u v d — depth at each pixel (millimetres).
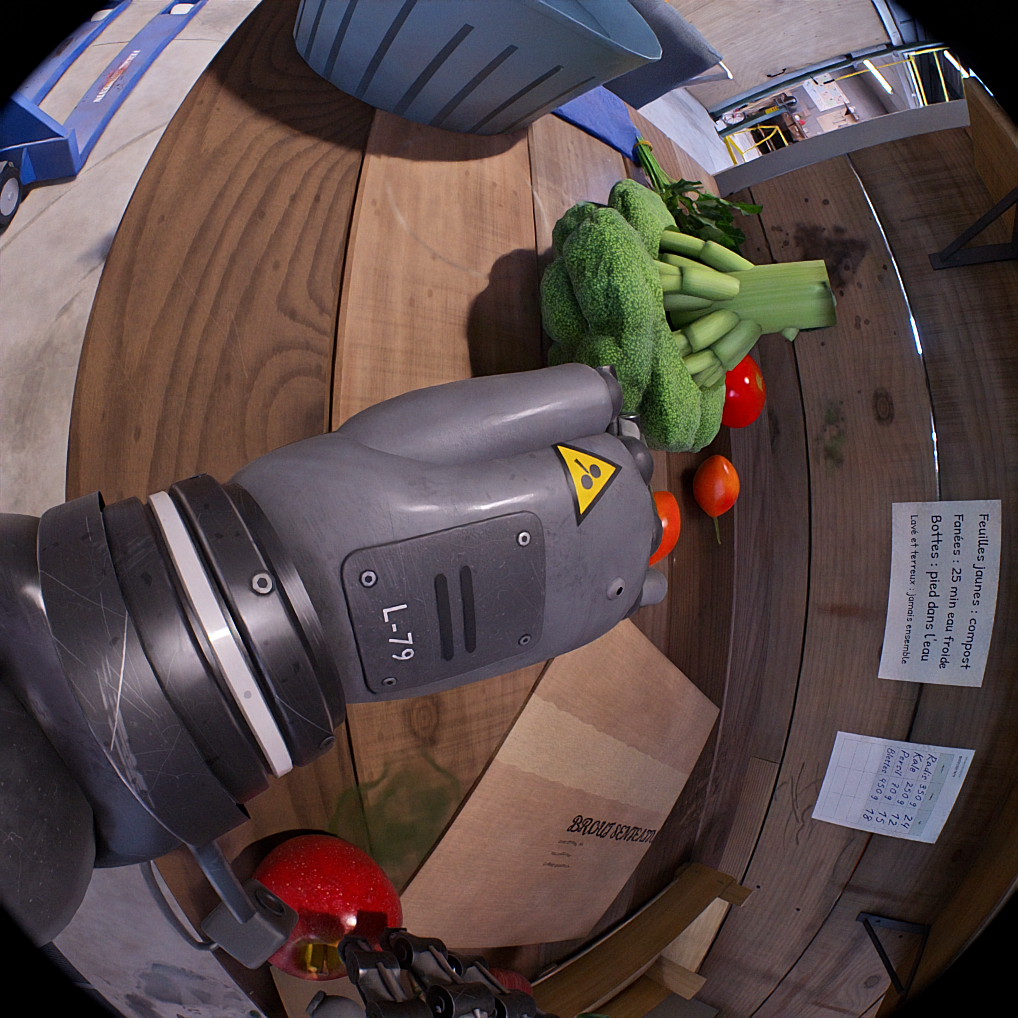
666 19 263
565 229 204
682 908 318
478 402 86
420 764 210
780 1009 259
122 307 127
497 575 84
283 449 76
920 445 324
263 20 129
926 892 186
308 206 177
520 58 149
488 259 243
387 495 74
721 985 387
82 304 600
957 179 186
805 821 393
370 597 72
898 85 1457
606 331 193
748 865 455
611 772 296
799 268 163
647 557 111
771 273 174
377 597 72
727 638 409
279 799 163
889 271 319
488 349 242
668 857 374
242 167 152
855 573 398
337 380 193
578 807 276
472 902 219
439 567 77
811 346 432
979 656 242
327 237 185
